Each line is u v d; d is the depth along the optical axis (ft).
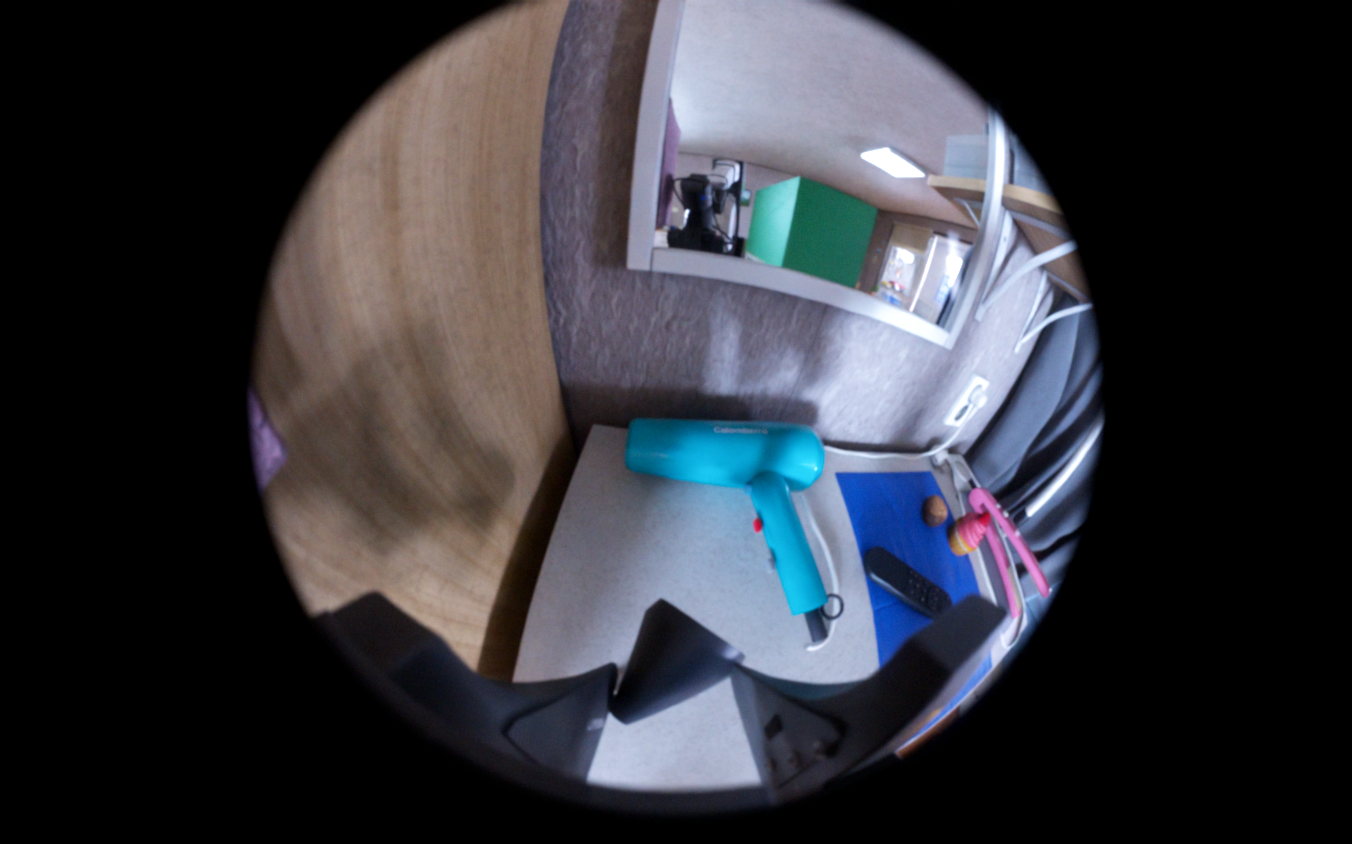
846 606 0.574
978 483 0.927
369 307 0.194
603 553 0.712
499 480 0.631
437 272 0.324
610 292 0.835
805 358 0.937
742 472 0.806
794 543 0.602
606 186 0.608
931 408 1.026
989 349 0.729
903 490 0.954
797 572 0.543
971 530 0.572
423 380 0.345
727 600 0.626
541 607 0.535
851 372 0.952
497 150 0.327
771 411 1.118
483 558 0.514
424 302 0.313
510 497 0.689
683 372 1.024
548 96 0.379
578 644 0.473
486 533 0.546
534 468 0.856
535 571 0.823
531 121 0.367
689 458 0.813
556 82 0.346
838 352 0.903
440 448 0.400
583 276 0.799
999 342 0.683
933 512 0.752
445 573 0.356
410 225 0.220
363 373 0.204
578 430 1.290
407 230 0.219
